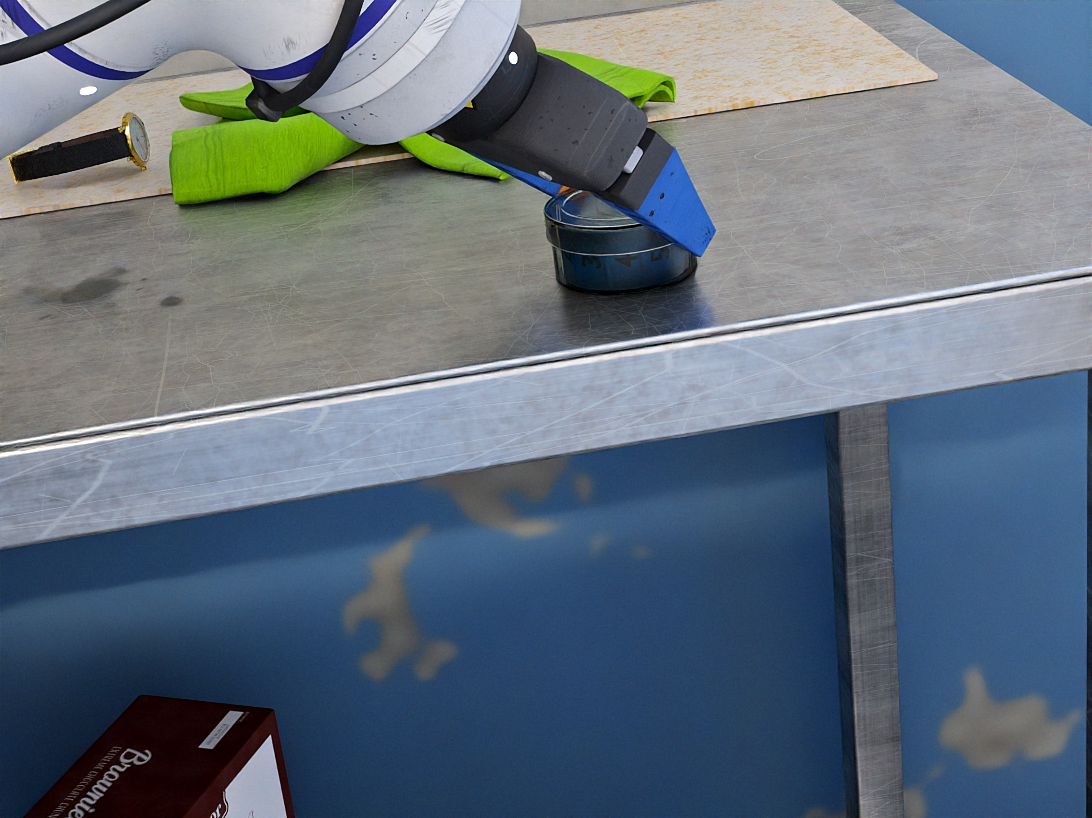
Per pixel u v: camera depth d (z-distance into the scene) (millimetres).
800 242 835
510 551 1417
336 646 1425
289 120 987
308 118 988
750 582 1458
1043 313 779
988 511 1467
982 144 931
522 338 769
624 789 1512
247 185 971
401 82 679
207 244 918
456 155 988
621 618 1453
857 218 855
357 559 1401
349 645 1426
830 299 772
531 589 1432
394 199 951
